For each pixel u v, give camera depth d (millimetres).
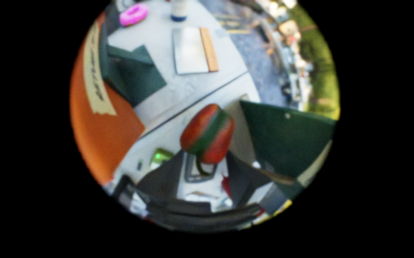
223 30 213
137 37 127
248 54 1281
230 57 219
